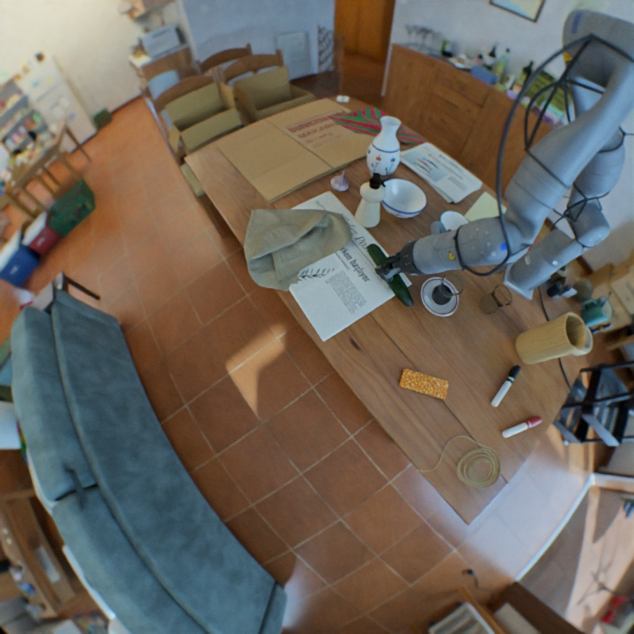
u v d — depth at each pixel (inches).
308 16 67.94
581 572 26.31
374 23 95.30
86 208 66.75
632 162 30.35
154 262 59.09
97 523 16.11
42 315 26.66
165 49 54.48
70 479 17.03
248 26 60.82
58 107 60.99
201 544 27.22
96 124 93.06
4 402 26.08
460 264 14.15
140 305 54.57
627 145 29.06
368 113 37.03
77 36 43.39
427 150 32.73
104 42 59.72
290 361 51.12
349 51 127.94
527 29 29.26
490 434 19.72
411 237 27.13
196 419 45.92
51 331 27.69
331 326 23.28
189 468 41.97
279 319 54.25
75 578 22.49
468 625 23.13
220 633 13.84
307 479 42.73
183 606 14.94
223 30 57.13
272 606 24.88
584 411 30.98
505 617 22.10
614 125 4.60
